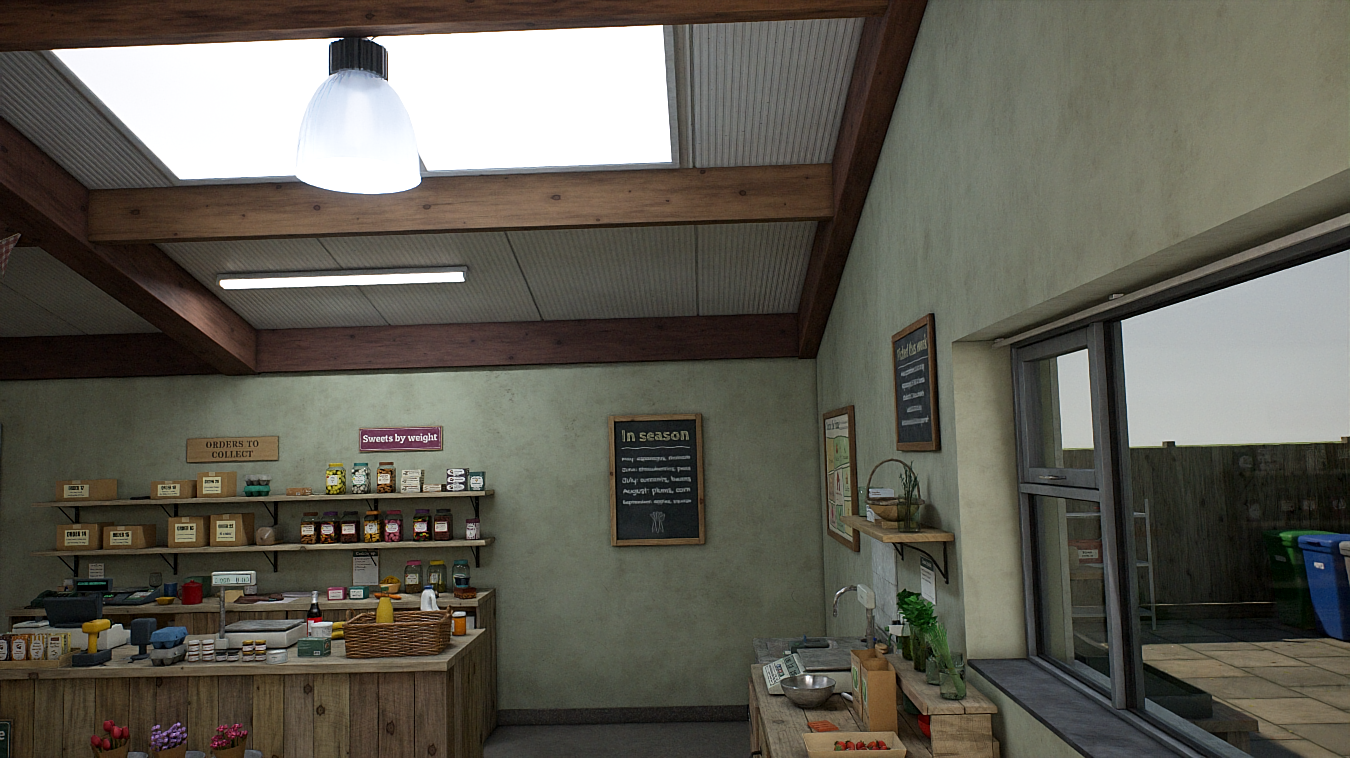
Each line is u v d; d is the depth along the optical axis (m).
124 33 3.278
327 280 5.588
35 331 6.421
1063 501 2.648
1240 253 1.605
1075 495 2.483
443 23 3.250
